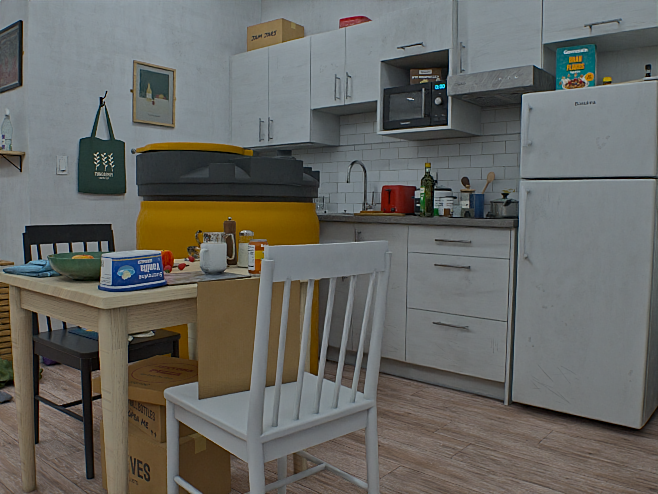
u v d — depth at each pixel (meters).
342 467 2.083
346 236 3.353
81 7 3.448
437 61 3.380
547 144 2.532
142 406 1.782
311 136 3.880
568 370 2.515
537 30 2.836
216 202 2.580
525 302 2.632
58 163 3.397
